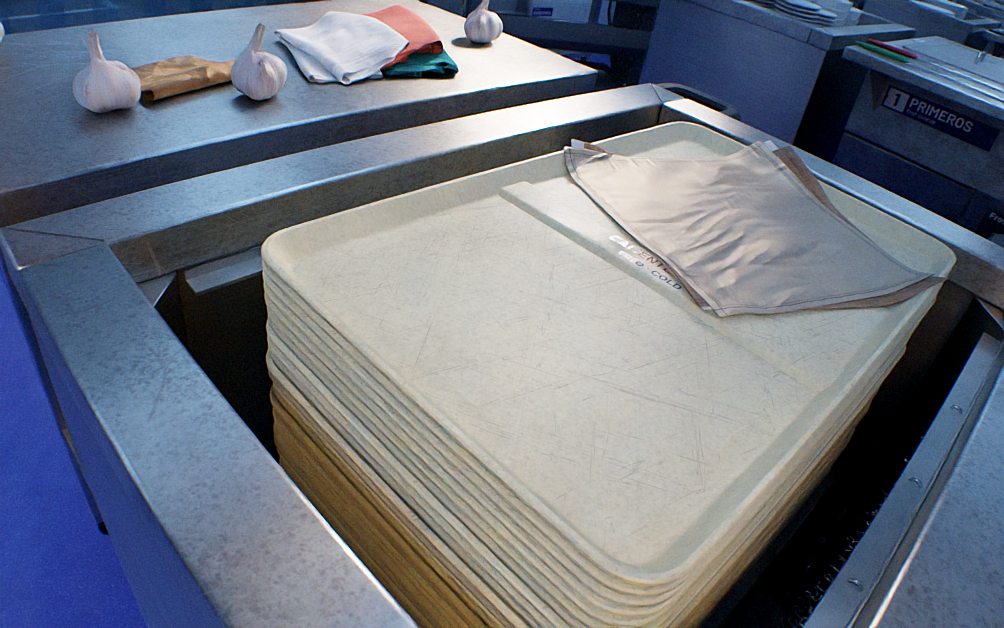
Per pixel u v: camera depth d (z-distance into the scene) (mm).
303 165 559
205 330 574
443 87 763
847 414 486
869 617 295
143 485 289
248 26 873
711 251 532
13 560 1127
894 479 742
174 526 275
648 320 448
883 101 1679
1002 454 390
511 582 330
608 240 517
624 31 2458
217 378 611
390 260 460
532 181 586
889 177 1737
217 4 4342
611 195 586
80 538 1190
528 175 584
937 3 3056
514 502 304
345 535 481
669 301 470
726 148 720
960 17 3054
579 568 290
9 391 1441
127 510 395
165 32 815
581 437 353
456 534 358
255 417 674
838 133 2006
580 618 299
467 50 903
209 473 300
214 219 486
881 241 612
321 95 693
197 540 272
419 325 408
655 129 709
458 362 386
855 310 501
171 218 466
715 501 327
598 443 351
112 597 1112
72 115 583
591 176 611
